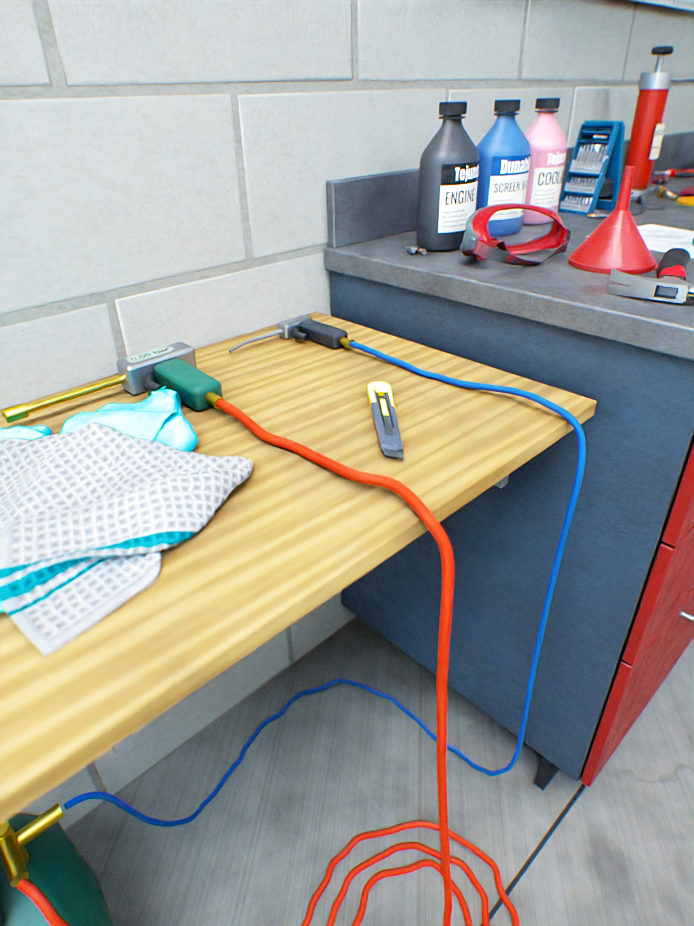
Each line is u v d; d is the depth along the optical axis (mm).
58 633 403
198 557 472
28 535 460
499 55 1086
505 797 1088
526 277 782
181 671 378
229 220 834
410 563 1131
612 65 1355
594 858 996
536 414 665
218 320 881
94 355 771
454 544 1017
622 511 755
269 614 418
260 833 1045
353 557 467
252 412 687
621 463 731
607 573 808
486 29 1038
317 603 447
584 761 988
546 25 1144
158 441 599
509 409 677
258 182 842
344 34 848
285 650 1318
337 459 593
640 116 1296
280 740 1197
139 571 453
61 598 432
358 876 983
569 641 907
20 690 368
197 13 702
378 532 493
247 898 959
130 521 478
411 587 1159
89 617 415
